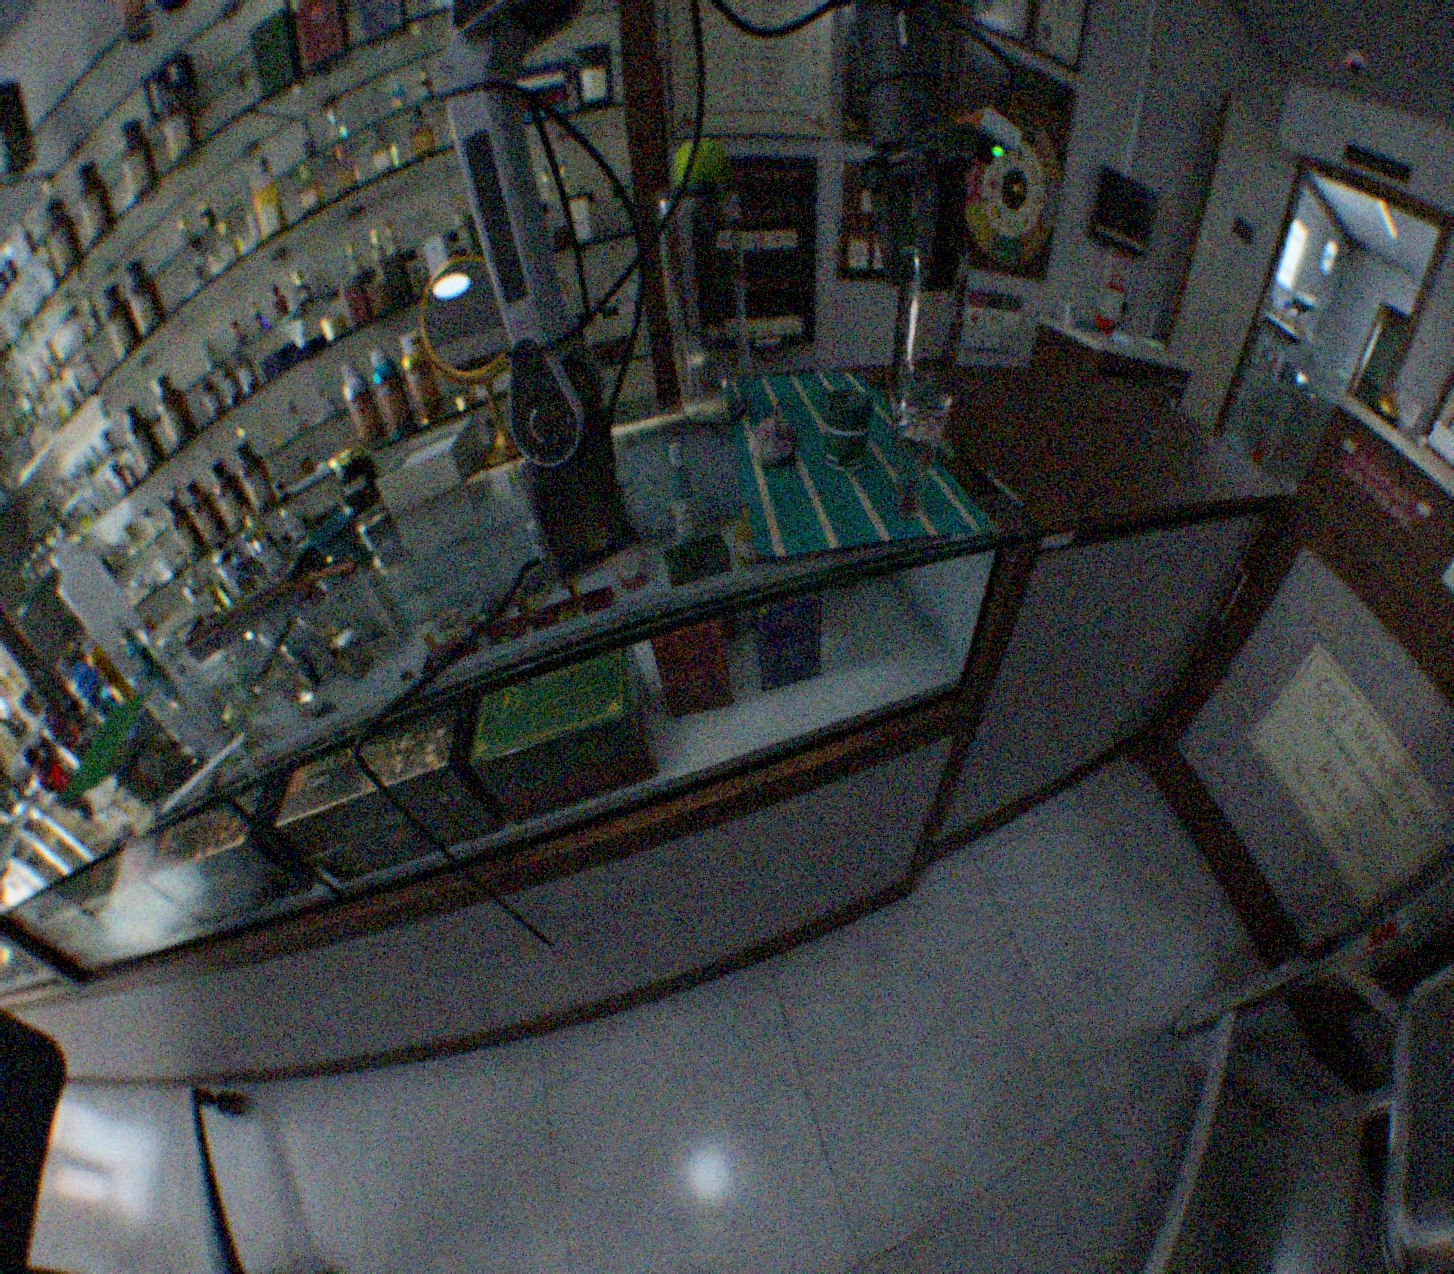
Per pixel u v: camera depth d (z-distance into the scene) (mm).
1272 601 818
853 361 1643
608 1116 767
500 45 137
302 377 789
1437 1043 229
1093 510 500
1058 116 1149
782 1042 893
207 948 289
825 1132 787
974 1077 849
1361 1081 581
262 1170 434
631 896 600
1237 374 2111
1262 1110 542
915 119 211
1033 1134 769
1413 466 424
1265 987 606
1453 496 349
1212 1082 615
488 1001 659
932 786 751
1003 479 526
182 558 728
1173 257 1690
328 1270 383
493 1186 631
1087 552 562
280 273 583
